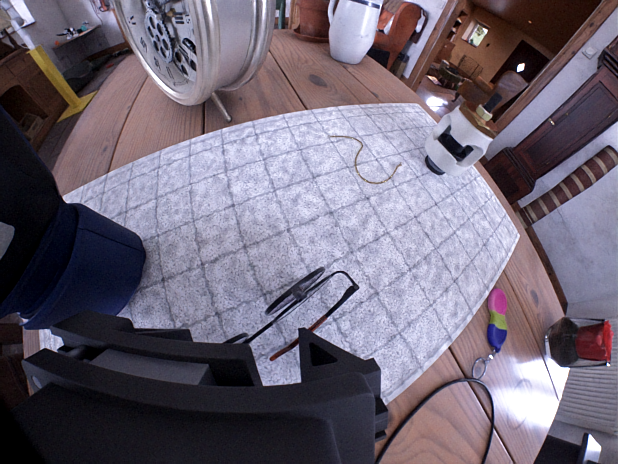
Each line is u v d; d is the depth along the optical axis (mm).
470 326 143
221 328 91
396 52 1691
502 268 186
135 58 208
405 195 195
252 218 138
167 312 81
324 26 373
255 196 148
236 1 81
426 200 201
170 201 119
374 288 138
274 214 146
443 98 2509
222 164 152
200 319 89
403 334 123
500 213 239
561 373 122
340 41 300
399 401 96
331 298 126
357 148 210
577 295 884
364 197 179
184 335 59
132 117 142
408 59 1831
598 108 483
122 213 94
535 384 112
